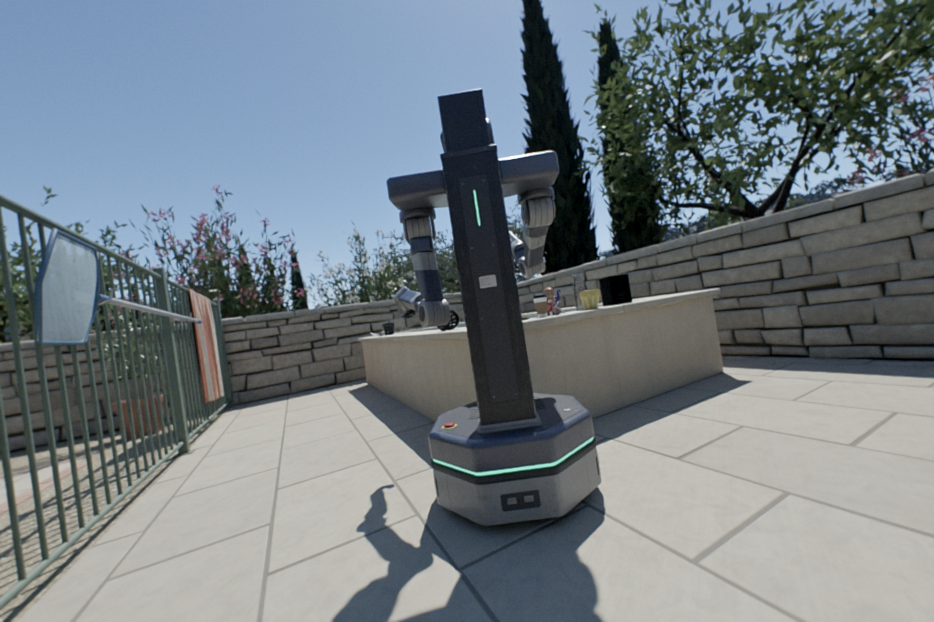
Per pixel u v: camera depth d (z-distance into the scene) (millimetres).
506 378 1000
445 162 1010
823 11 4859
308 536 1071
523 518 925
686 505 947
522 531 940
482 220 1004
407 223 1216
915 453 1031
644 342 1935
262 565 963
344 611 758
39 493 1006
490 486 929
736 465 1111
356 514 1159
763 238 2416
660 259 3088
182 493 1570
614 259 3503
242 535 1137
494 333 1002
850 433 1205
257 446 2144
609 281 1964
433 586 791
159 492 1622
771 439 1248
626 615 650
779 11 3687
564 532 911
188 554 1073
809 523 813
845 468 1006
